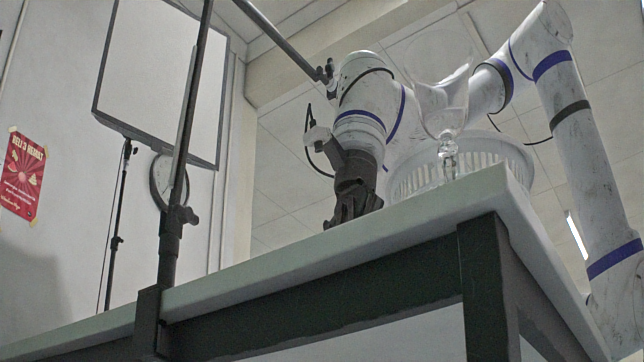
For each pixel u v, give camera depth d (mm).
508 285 476
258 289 633
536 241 540
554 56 1346
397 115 1036
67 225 2455
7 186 2219
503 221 508
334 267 584
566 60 1340
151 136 1903
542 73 1364
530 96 4236
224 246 3336
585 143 1274
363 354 821
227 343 655
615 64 3898
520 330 581
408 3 3174
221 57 2220
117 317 763
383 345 787
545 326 611
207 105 2103
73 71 2667
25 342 934
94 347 832
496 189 473
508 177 475
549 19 1340
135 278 2727
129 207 2798
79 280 2444
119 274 2649
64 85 2602
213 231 3286
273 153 4884
